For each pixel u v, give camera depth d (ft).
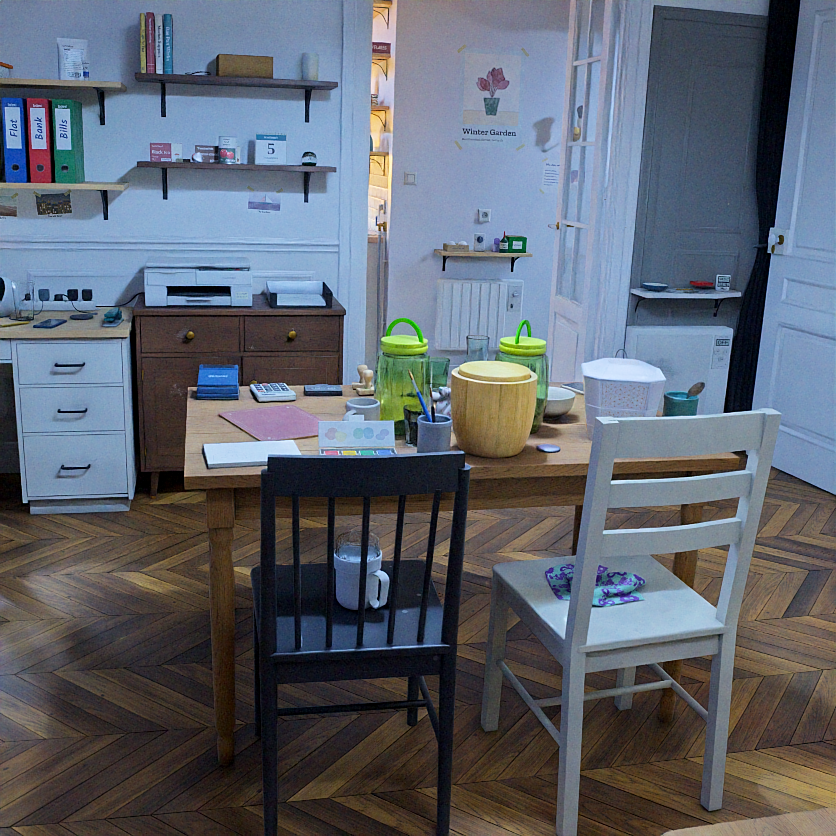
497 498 7.440
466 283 20.197
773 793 7.410
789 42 14.640
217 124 13.357
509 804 7.202
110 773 7.356
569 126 16.471
